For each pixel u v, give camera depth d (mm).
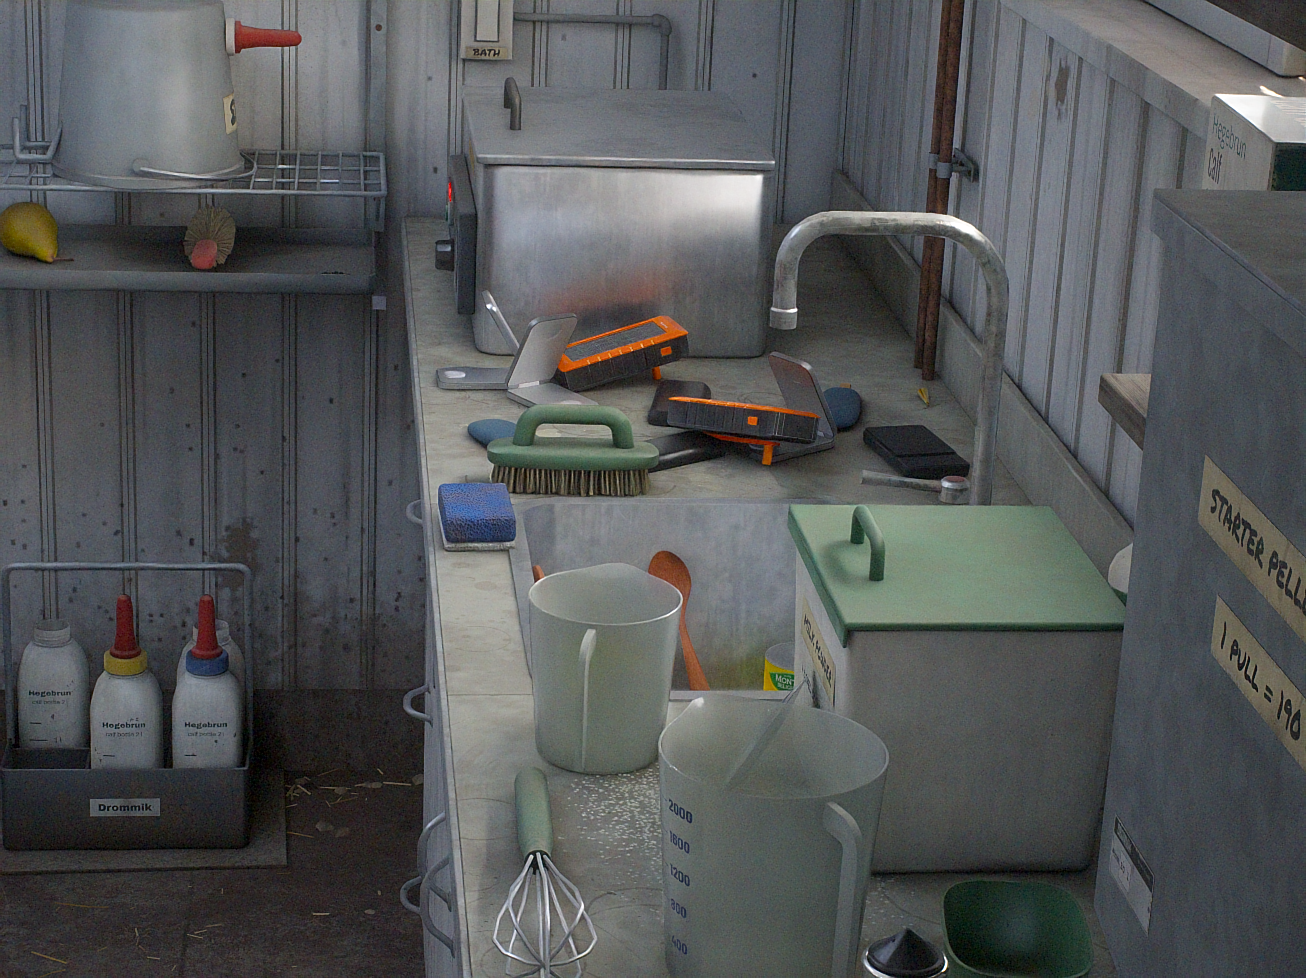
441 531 2651
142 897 3802
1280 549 1197
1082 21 2725
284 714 4190
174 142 3597
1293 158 1631
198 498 4059
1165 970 1360
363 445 4058
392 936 3727
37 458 4012
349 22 3852
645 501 2770
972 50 3197
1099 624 1935
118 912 3757
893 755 1959
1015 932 1868
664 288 3259
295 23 3840
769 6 3911
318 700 4189
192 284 3645
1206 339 1302
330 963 3648
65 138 3630
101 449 4018
